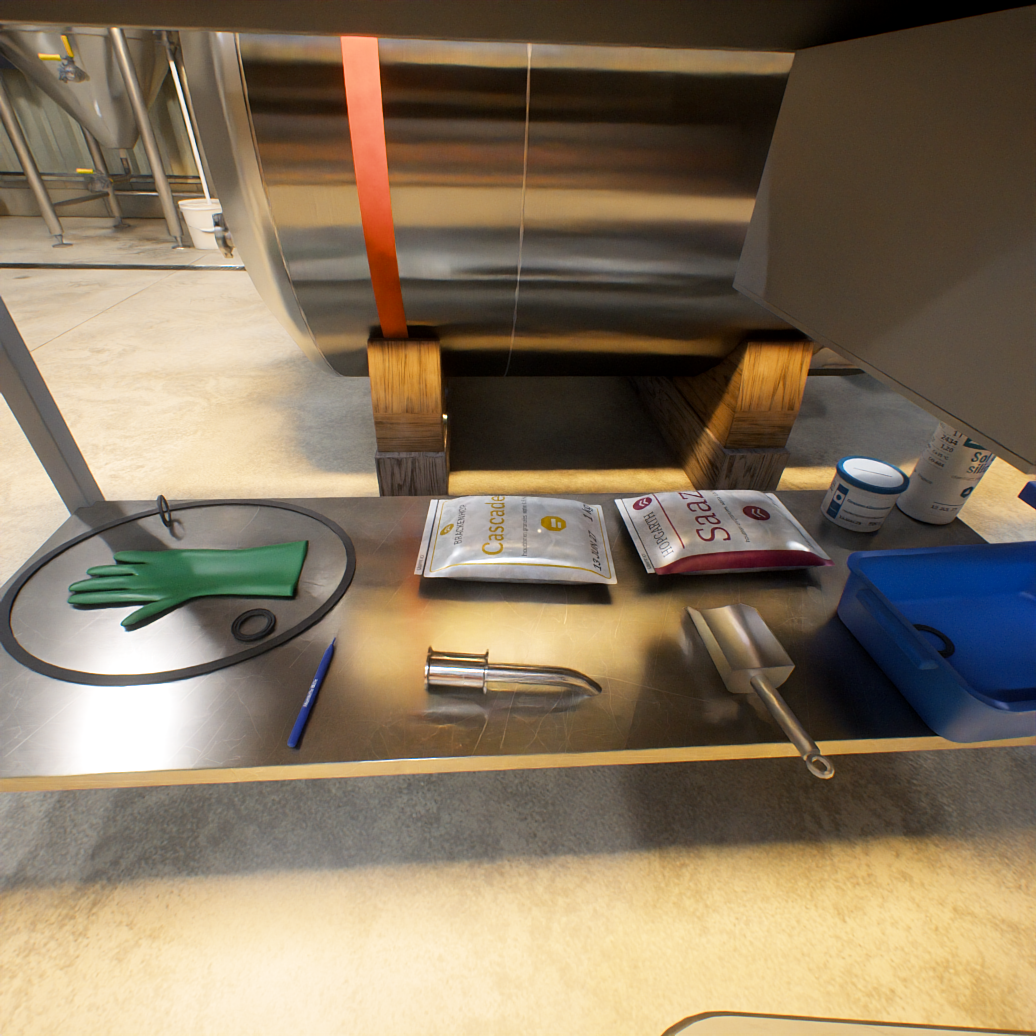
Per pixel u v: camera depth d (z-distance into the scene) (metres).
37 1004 0.543
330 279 0.917
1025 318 0.348
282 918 0.606
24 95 3.916
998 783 0.750
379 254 0.881
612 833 0.686
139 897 0.618
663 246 0.898
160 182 3.216
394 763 0.558
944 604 0.751
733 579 0.788
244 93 0.736
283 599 0.735
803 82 0.571
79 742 0.563
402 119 0.762
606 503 0.935
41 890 0.622
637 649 0.679
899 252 0.448
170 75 3.927
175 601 0.717
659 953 0.588
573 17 0.568
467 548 0.753
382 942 0.590
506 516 0.807
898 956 0.591
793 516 0.917
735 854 0.670
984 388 0.376
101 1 0.540
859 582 0.680
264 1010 0.543
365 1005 0.548
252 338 2.129
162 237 3.717
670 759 0.587
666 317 1.026
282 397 1.700
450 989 0.560
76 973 0.563
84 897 0.617
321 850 0.662
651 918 0.614
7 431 1.484
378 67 0.730
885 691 0.638
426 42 0.723
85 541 0.822
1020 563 0.740
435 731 0.583
